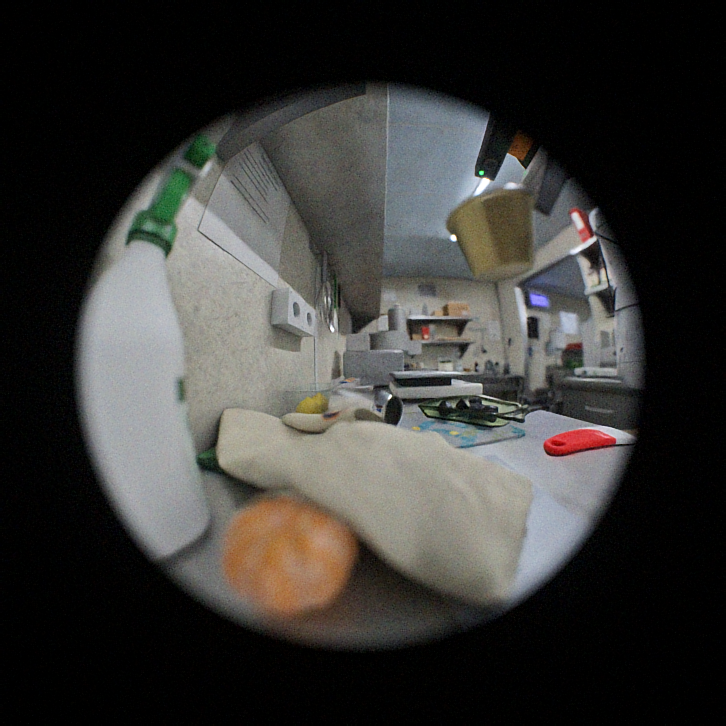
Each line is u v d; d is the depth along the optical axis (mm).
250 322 267
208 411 177
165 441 53
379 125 170
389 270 2116
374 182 316
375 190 341
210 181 125
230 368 222
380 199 372
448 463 108
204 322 173
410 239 1483
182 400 69
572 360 1770
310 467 81
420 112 368
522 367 1736
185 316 144
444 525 62
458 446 182
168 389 59
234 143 109
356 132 186
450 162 633
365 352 803
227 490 105
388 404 278
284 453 111
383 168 273
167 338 59
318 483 68
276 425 227
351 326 1562
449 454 117
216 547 54
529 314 2040
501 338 2099
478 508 67
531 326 1934
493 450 161
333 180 306
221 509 84
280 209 310
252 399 270
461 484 86
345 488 69
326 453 108
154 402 51
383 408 219
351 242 569
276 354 355
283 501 64
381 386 808
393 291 2261
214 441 179
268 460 99
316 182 307
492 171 117
